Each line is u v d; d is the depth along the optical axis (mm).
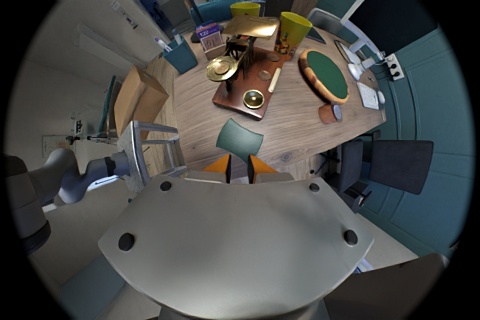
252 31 63
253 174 72
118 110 488
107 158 134
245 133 169
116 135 950
